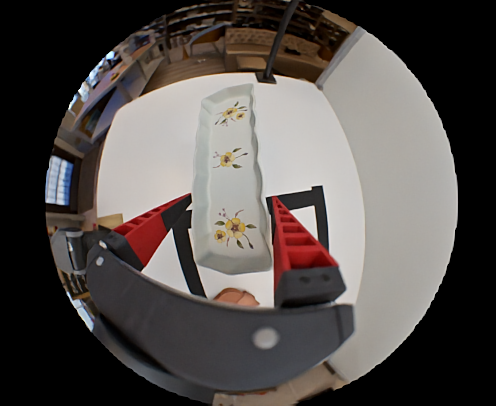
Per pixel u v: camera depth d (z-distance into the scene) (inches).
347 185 11.20
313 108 11.56
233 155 5.99
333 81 9.49
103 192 7.41
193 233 5.15
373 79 4.00
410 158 4.28
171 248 8.44
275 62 38.00
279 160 10.22
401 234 6.04
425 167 2.67
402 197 6.01
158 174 8.72
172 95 9.32
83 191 26.81
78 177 24.36
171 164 8.95
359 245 11.00
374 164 9.00
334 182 10.92
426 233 2.75
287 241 2.67
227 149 6.13
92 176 29.31
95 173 30.15
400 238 6.11
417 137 2.64
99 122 22.86
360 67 4.30
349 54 3.97
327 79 10.20
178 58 41.56
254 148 5.70
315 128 11.21
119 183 7.94
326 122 11.62
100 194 7.28
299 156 10.54
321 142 11.12
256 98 10.55
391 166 6.85
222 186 5.95
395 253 6.46
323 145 11.13
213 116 6.74
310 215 10.23
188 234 8.75
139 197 8.29
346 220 10.84
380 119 6.22
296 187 10.24
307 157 10.66
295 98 11.32
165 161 8.88
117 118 7.93
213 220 5.88
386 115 5.25
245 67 29.59
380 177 8.55
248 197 5.57
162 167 8.81
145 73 28.48
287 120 10.76
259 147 4.82
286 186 10.11
